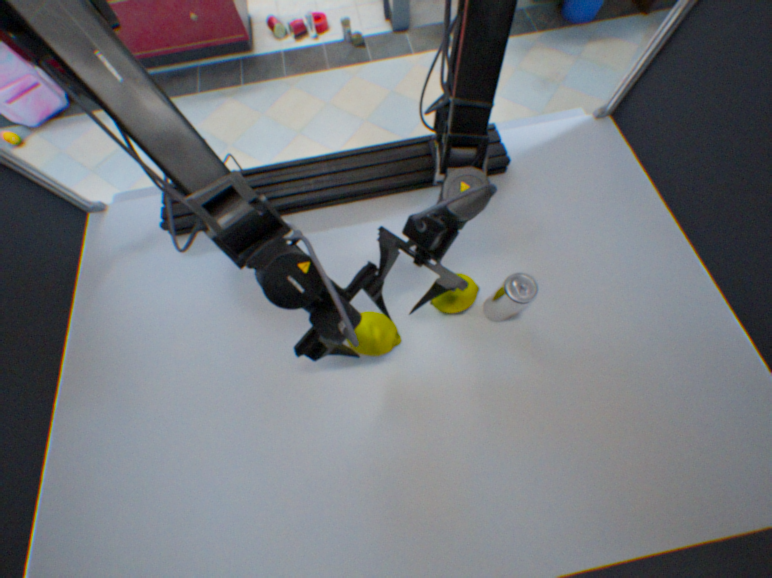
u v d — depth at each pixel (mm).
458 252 617
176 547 463
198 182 286
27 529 471
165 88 1992
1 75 1696
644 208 635
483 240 624
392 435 505
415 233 364
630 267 591
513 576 435
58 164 1799
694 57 532
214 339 573
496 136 666
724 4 478
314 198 629
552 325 558
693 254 595
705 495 459
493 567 439
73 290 616
